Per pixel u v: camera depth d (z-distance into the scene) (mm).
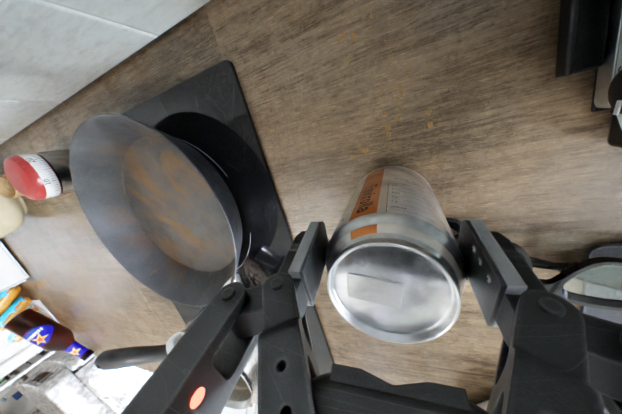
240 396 301
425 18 140
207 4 180
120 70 234
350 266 95
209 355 65
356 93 169
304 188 216
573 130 138
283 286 80
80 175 259
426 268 83
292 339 57
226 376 74
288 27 167
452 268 83
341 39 158
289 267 94
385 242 82
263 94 193
